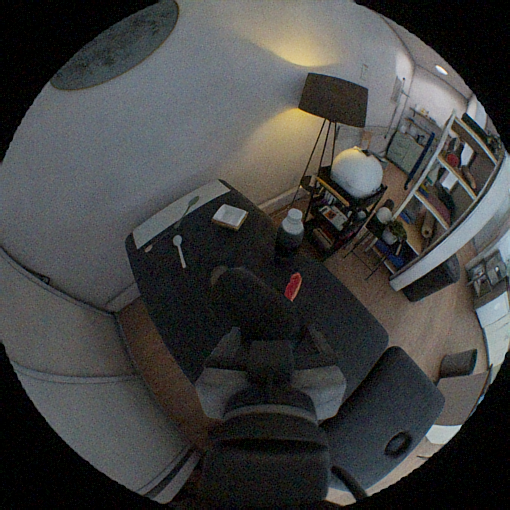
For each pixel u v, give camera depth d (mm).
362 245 1517
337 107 570
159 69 305
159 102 448
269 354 104
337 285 578
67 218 465
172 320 511
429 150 1644
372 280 1325
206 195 806
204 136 749
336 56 529
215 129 751
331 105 575
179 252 641
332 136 1363
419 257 913
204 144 790
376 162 676
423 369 778
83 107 204
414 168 1081
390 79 847
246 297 256
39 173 198
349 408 342
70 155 306
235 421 52
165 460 301
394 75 776
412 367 355
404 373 350
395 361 395
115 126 395
